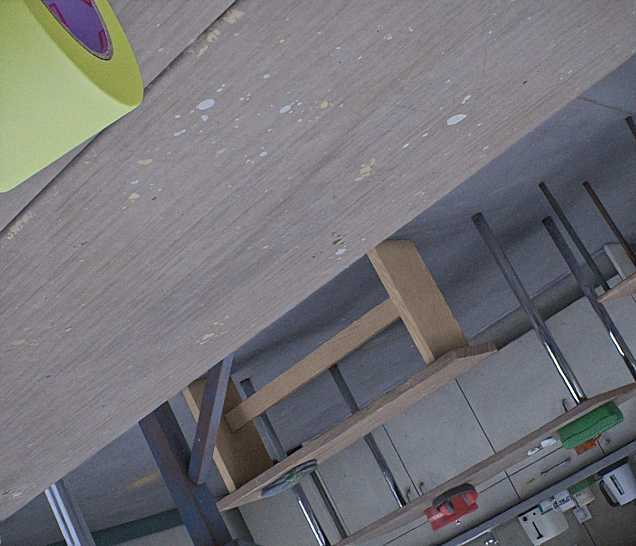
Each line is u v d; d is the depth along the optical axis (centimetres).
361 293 384.8
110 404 47.7
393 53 29.5
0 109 14.8
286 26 25.5
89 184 28.1
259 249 38.6
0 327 33.9
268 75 27.3
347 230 41.3
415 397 343.8
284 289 44.3
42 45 14.3
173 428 199.4
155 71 24.5
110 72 16.1
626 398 387.5
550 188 376.8
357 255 44.8
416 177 39.5
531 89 36.9
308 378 362.9
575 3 32.0
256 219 35.9
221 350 48.2
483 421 551.8
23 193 26.7
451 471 562.6
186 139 28.4
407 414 577.1
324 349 358.5
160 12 22.5
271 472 359.0
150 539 597.6
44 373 39.8
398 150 36.2
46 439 48.0
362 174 36.7
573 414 337.5
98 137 26.5
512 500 543.0
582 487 548.1
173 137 28.0
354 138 33.6
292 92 28.8
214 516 194.3
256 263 39.8
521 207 381.4
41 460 50.9
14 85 14.6
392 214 42.1
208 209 33.3
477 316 523.9
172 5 22.5
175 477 195.6
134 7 21.9
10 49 14.3
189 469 194.9
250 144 30.5
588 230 467.8
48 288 32.9
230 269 39.1
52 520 493.5
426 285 342.9
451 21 29.3
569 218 430.8
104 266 33.5
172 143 28.2
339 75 29.2
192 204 32.4
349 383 524.7
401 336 482.7
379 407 332.8
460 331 342.1
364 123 32.9
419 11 27.9
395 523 405.6
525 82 36.0
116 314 37.8
